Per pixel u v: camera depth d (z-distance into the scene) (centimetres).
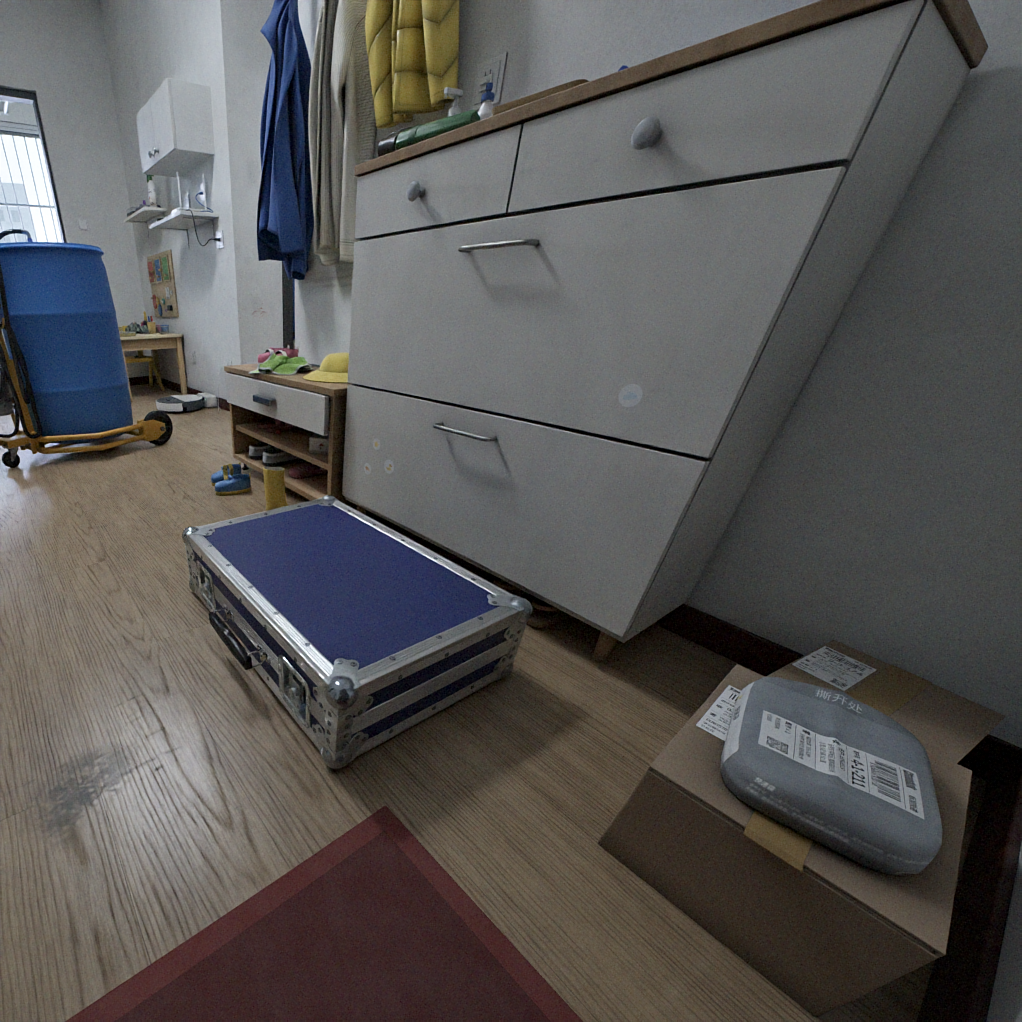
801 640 85.1
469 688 85.1
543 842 63.3
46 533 152.7
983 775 69.4
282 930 54.0
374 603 83.7
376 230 105.7
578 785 70.8
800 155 50.3
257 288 275.0
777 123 51.0
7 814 67.5
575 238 72.2
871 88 45.0
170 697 88.2
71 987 49.8
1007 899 48.8
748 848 47.0
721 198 56.8
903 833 40.6
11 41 300.5
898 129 50.6
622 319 70.2
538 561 95.7
